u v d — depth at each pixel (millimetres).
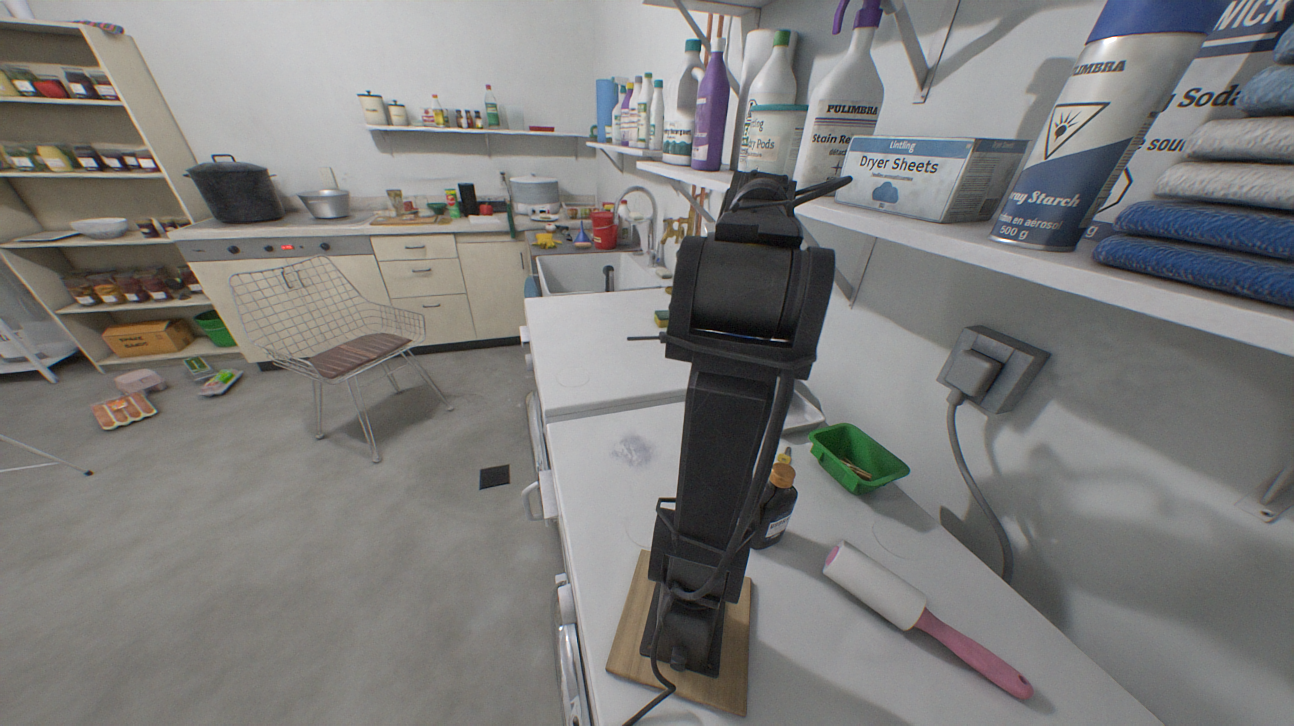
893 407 814
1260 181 235
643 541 569
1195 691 472
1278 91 224
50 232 2248
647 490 650
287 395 2369
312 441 2038
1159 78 281
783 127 679
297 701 1126
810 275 219
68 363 2587
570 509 613
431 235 2399
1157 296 266
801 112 661
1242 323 236
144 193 2340
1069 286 308
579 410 855
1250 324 234
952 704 416
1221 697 454
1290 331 222
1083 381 528
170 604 1338
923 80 659
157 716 1088
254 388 2419
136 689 1137
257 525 1608
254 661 1206
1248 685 434
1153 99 287
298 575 1437
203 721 1082
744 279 228
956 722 403
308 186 2554
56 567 1432
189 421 2138
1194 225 259
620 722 394
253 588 1392
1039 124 534
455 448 2030
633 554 551
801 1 893
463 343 2894
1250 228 240
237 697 1130
